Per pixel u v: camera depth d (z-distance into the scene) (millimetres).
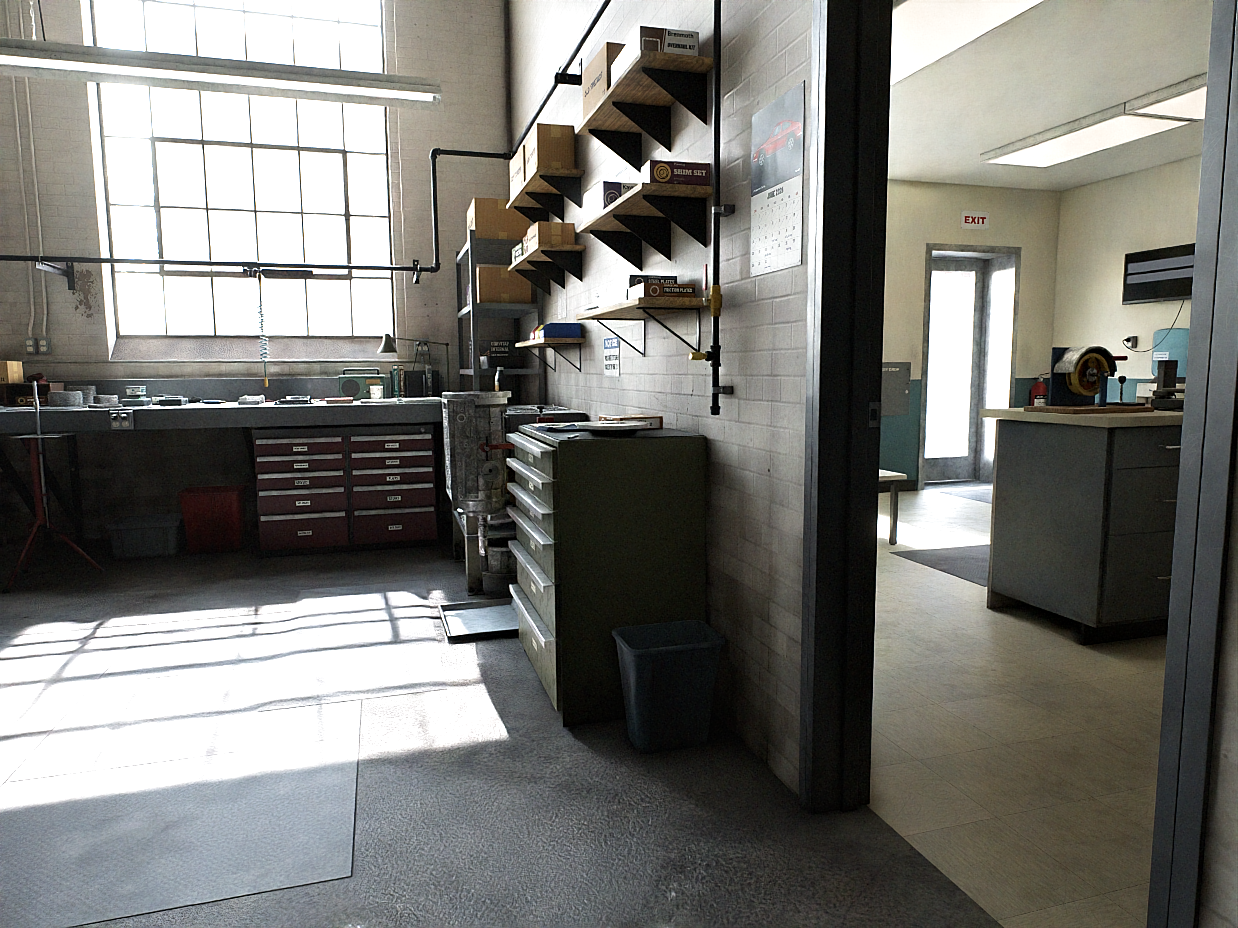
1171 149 5912
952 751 2318
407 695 2748
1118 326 6788
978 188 7048
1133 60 4176
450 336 5773
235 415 4616
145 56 4321
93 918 1638
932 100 4779
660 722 2301
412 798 2087
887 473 4985
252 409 4639
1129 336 6637
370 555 4835
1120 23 3722
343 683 2834
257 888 1728
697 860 1814
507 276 4910
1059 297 7362
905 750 2326
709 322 2502
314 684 2827
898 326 6961
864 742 2016
